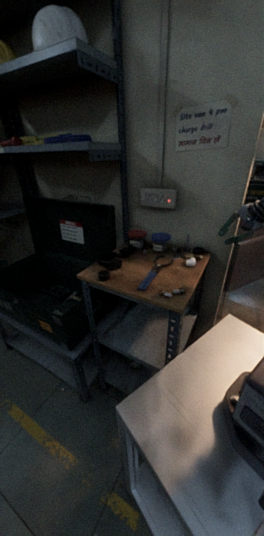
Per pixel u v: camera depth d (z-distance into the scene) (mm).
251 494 377
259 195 3567
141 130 906
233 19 627
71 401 1185
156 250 979
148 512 719
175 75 759
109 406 1157
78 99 987
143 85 825
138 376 1168
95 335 989
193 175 881
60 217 1310
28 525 790
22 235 1785
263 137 749
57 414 1127
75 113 1027
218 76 702
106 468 929
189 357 632
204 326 1224
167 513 714
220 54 675
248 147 746
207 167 841
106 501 841
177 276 797
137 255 969
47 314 958
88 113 993
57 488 877
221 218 903
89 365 1279
